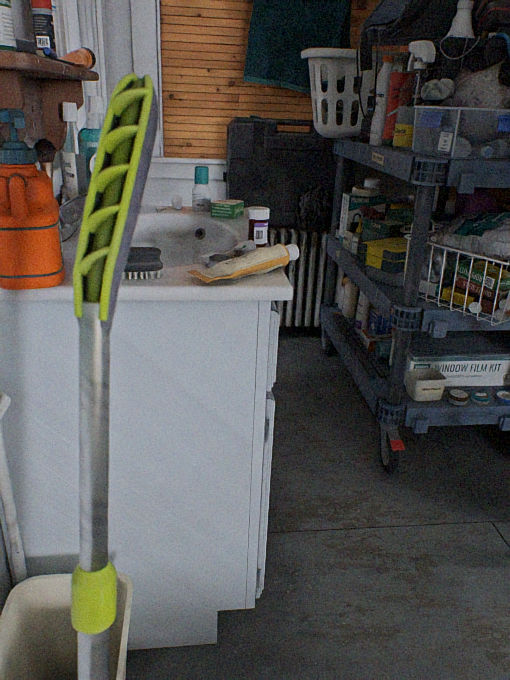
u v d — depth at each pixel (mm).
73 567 1002
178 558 1022
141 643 1102
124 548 997
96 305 374
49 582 922
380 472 1675
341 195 2187
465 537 1436
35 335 814
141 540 994
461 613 1219
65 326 813
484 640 1159
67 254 932
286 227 2390
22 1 1103
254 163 2263
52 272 761
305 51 1873
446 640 1155
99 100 1224
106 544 424
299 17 2130
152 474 938
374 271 1703
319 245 2449
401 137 1530
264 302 833
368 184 2150
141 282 809
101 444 399
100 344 381
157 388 872
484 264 1503
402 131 1524
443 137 1354
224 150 2371
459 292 1516
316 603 1227
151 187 2399
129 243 394
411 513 1512
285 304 2551
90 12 1952
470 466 1722
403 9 1593
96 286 377
